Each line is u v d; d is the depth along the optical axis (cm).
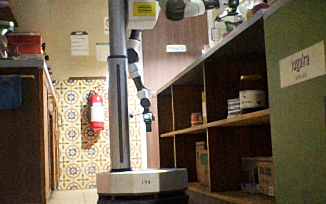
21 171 278.3
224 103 298.6
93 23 581.9
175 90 397.0
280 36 185.8
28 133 281.0
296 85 173.7
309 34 163.2
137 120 579.0
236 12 273.1
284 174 185.8
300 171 172.6
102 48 580.6
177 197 281.2
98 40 580.9
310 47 162.6
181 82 386.6
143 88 325.9
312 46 161.2
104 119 572.8
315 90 160.3
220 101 298.4
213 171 293.3
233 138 297.4
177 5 259.0
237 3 271.4
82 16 580.6
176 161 391.4
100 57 579.1
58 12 576.4
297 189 175.3
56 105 470.3
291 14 176.1
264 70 305.0
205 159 338.4
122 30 299.2
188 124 396.0
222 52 273.6
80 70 573.8
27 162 279.3
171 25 599.1
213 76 299.2
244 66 303.1
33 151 280.4
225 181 293.9
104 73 578.1
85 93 572.1
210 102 297.3
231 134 297.4
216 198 293.5
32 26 569.8
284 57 182.9
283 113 185.2
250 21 214.9
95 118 554.4
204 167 340.4
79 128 567.0
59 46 572.6
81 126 567.6
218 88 299.0
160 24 597.0
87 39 578.7
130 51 325.6
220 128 296.7
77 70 573.3
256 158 268.0
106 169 567.4
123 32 299.6
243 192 280.8
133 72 325.3
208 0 267.0
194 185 355.8
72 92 569.8
